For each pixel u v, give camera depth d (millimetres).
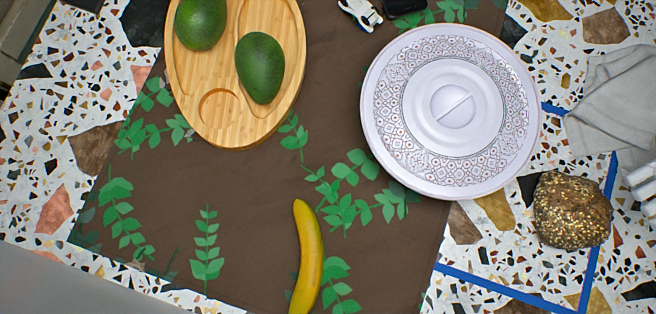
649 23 709
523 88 595
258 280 617
